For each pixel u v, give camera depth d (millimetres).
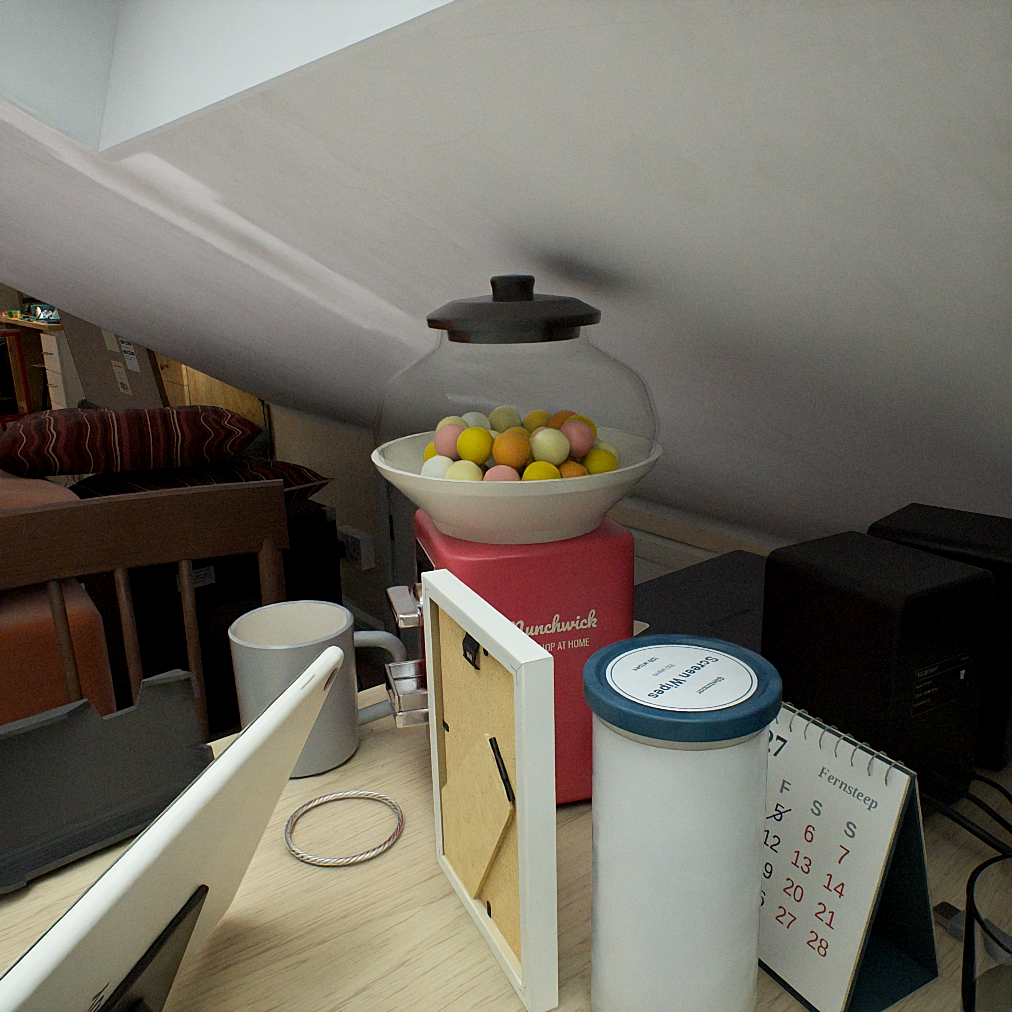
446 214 530
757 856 356
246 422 1815
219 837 343
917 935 415
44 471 1695
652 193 402
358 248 674
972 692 523
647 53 304
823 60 273
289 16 429
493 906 443
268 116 488
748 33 274
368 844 523
